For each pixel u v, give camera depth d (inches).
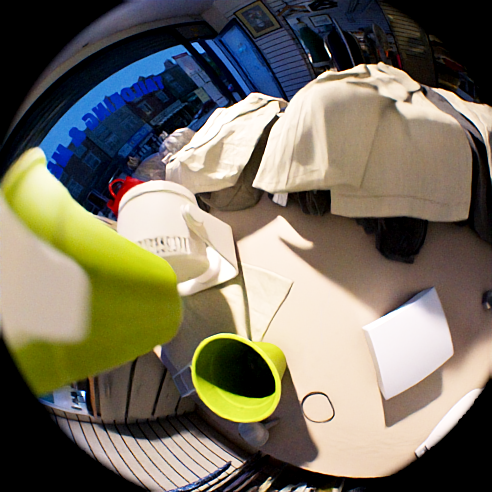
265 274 11.55
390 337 4.43
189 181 16.09
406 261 6.55
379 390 4.15
